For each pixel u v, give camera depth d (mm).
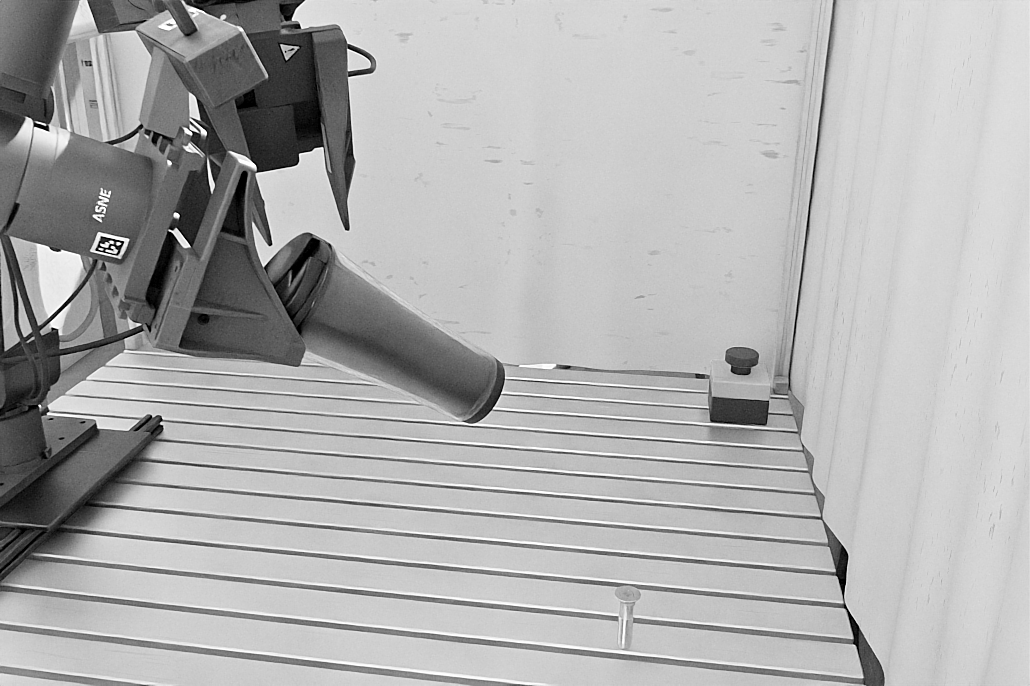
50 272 2972
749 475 1049
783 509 984
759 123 1178
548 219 1258
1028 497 471
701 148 1201
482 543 933
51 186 442
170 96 467
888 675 709
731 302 1262
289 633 797
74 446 1037
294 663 773
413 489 1016
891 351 748
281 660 774
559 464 1069
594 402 1220
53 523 903
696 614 824
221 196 456
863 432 875
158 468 1053
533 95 1199
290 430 1147
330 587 860
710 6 1139
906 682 676
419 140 1250
